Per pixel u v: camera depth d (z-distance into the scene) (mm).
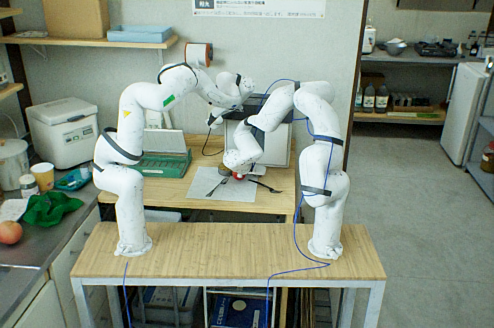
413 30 4456
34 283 1371
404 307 2422
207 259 1528
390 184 3662
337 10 1903
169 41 1894
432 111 4477
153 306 2241
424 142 4450
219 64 2065
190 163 2075
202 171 2002
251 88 1688
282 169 2032
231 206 1760
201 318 2333
